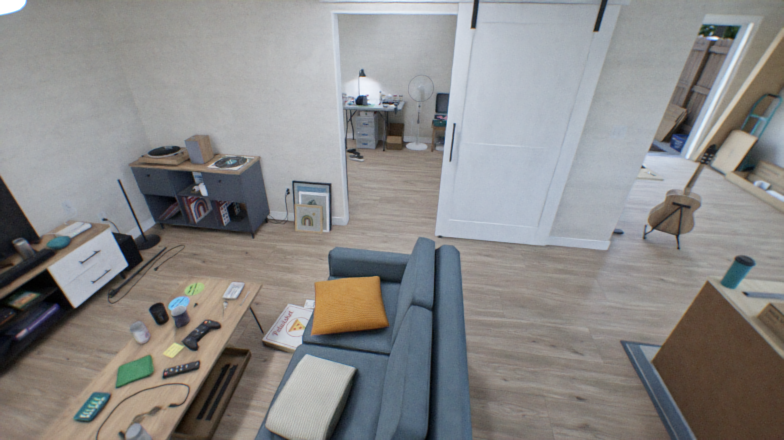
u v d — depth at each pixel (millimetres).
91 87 2857
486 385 2088
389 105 5405
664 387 2064
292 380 1534
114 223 3197
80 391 2019
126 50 3035
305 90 2973
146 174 3171
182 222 3488
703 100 5731
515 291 2807
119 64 3095
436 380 1264
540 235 3291
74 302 2426
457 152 2988
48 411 1909
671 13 2279
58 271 2298
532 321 2531
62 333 2390
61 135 2654
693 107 5953
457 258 1938
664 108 2592
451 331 1442
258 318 2540
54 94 2574
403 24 5152
